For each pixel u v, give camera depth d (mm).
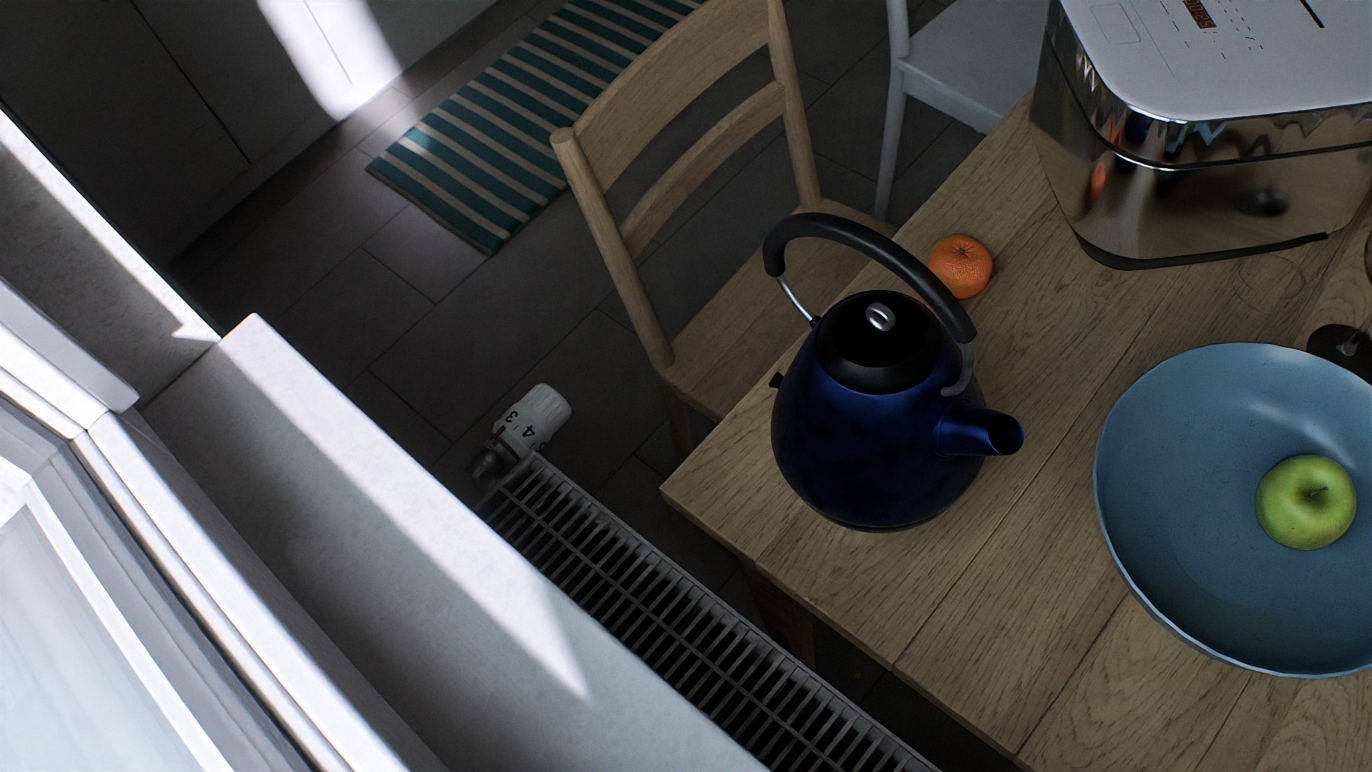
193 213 2089
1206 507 736
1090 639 704
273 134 2144
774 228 633
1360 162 723
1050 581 732
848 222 578
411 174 2179
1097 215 803
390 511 607
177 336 681
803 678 723
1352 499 655
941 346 650
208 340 705
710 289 1875
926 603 738
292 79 2105
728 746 500
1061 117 814
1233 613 686
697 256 1924
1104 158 753
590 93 2234
